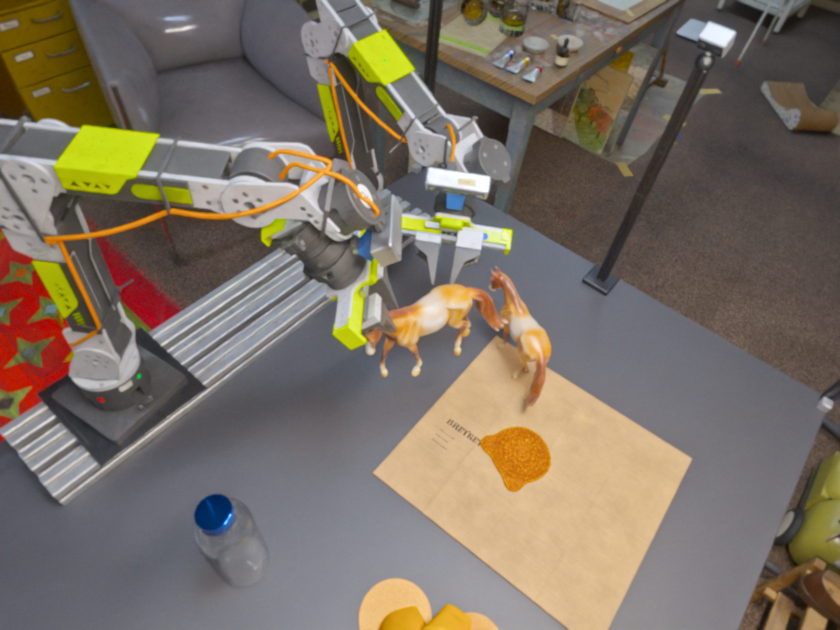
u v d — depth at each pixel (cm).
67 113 231.0
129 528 81.7
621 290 120.1
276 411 95.5
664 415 101.3
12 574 76.7
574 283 120.2
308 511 85.3
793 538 154.9
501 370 104.0
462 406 98.5
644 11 204.1
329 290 67.0
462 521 85.9
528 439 94.9
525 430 95.9
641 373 106.7
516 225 130.5
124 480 86.0
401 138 86.9
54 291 66.4
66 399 87.0
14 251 207.5
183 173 54.5
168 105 191.3
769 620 136.1
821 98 334.1
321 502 86.4
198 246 217.1
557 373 105.1
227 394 96.7
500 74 168.3
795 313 220.6
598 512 88.5
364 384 100.2
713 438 99.1
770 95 325.0
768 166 284.0
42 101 221.2
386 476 89.4
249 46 204.0
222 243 219.2
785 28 394.9
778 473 95.8
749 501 92.2
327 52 86.6
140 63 176.3
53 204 58.7
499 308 114.1
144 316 193.8
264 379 99.2
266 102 196.2
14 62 206.8
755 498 92.6
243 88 198.6
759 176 277.8
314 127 198.3
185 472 87.6
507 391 101.2
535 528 86.1
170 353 96.2
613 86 258.8
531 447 94.0
